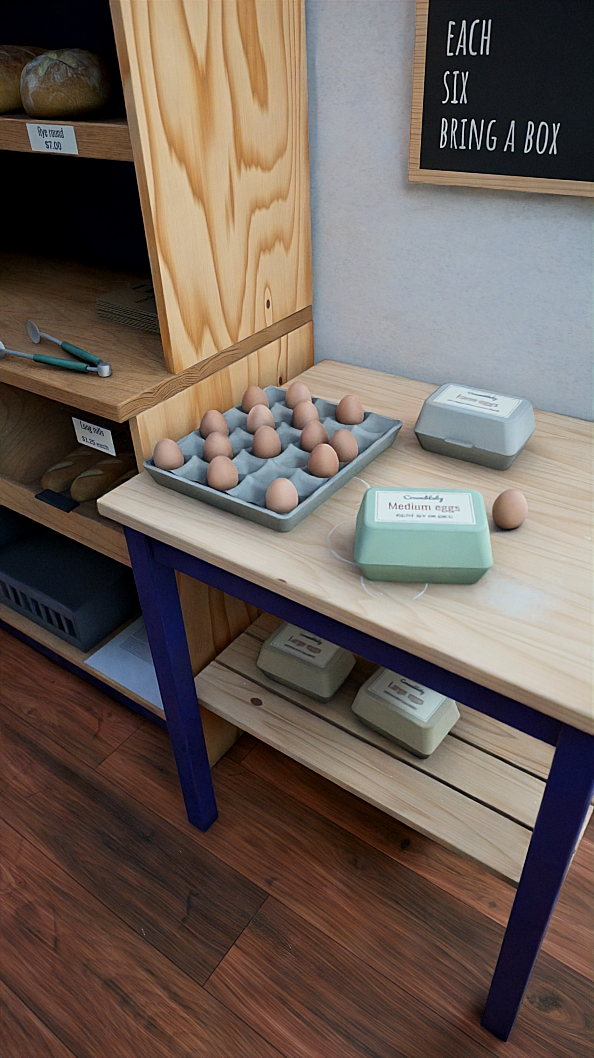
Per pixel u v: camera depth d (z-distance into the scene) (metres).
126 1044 1.151
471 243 1.112
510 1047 1.128
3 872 1.394
